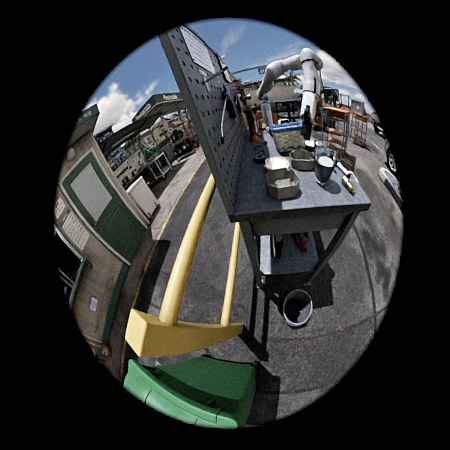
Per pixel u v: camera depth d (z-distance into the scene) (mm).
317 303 675
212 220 1679
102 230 1219
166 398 104
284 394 306
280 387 364
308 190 305
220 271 1177
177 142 6121
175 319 209
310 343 509
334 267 763
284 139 433
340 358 278
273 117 1020
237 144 489
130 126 2246
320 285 746
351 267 664
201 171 3013
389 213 541
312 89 199
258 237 924
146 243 1940
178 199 2481
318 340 491
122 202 1656
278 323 718
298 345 543
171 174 4097
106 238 1291
